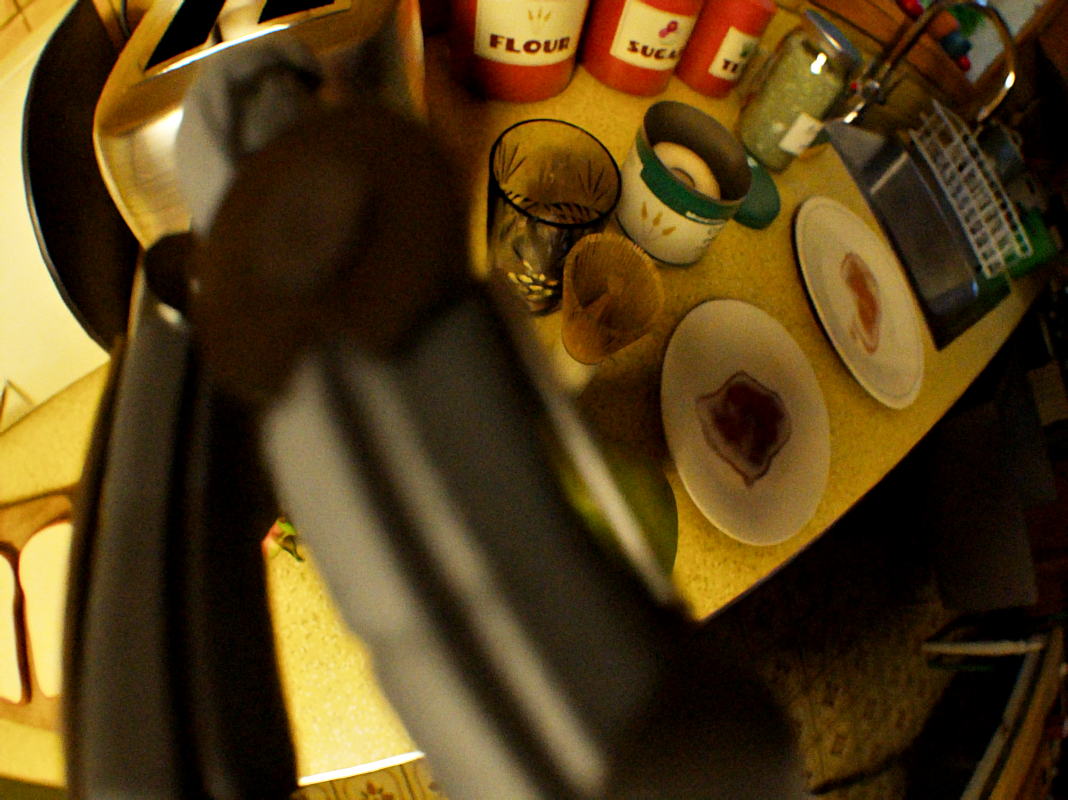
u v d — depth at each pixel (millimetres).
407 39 123
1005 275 671
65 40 105
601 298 205
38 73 88
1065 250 1072
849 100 582
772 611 1211
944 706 1228
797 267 384
